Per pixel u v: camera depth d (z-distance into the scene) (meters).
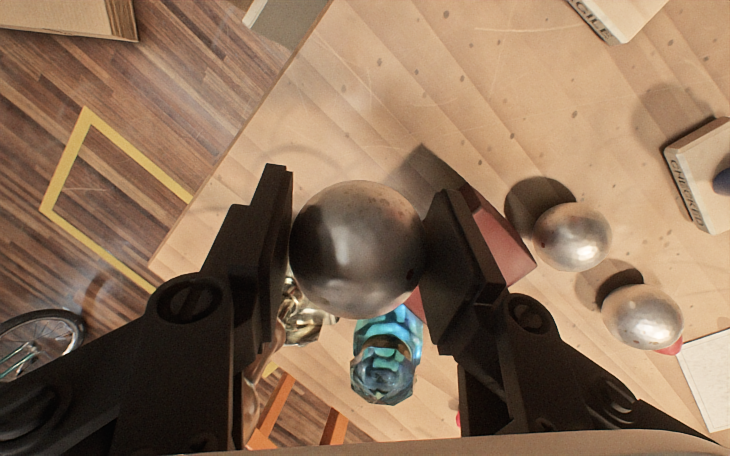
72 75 1.110
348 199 0.080
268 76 1.035
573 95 0.178
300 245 0.080
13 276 1.538
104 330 1.614
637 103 0.176
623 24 0.148
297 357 0.285
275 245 0.063
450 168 0.202
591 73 0.173
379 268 0.076
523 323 0.065
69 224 1.371
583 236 0.168
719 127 0.162
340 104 0.194
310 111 0.198
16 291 1.577
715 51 0.162
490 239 0.163
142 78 1.086
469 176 0.203
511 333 0.060
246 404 0.108
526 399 0.051
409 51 0.179
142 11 1.002
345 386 0.292
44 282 1.529
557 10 0.163
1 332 1.319
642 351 0.239
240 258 0.056
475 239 0.077
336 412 0.734
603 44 0.167
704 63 0.165
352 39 0.180
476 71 0.179
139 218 1.316
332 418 0.724
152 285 1.454
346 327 0.264
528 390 0.052
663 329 0.183
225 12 0.975
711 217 0.178
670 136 0.180
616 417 0.057
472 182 0.204
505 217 0.210
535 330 0.064
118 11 0.952
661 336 0.184
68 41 1.066
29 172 1.291
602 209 0.201
